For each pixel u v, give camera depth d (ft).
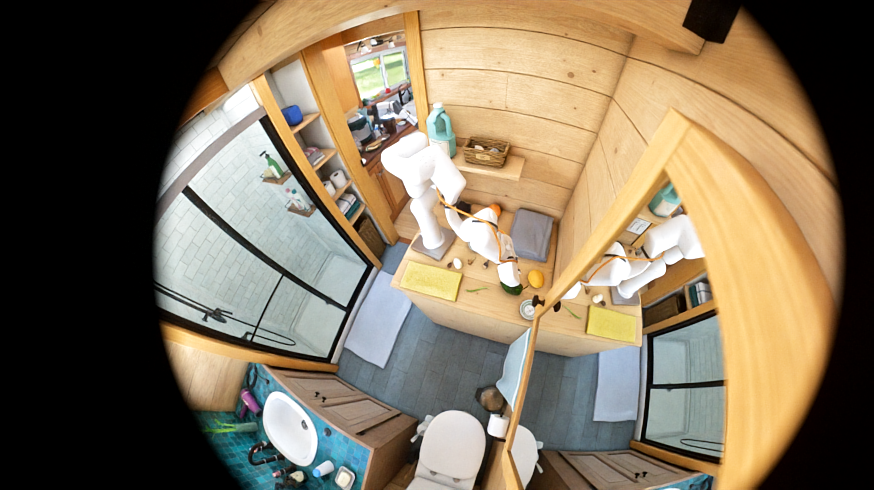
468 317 3.542
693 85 0.566
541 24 1.328
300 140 3.142
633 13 0.449
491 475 2.718
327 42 1.942
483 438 3.001
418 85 2.146
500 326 3.522
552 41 1.468
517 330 3.488
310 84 2.005
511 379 2.799
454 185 1.829
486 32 1.504
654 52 0.856
